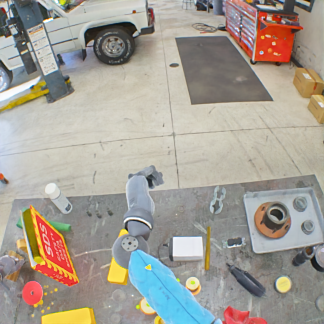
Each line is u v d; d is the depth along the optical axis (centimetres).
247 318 70.8
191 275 89.2
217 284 85.4
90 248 100.5
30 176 247.4
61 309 82.0
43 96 363.1
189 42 441.9
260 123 266.7
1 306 81.7
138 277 36.6
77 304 83.7
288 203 104.2
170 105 302.9
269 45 320.9
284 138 247.7
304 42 314.7
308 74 286.7
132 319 79.1
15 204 119.4
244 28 346.3
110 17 323.1
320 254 85.1
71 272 87.7
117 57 386.9
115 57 387.3
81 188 229.9
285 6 272.0
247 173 222.3
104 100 327.2
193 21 547.7
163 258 95.1
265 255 90.2
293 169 219.0
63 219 111.3
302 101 291.2
